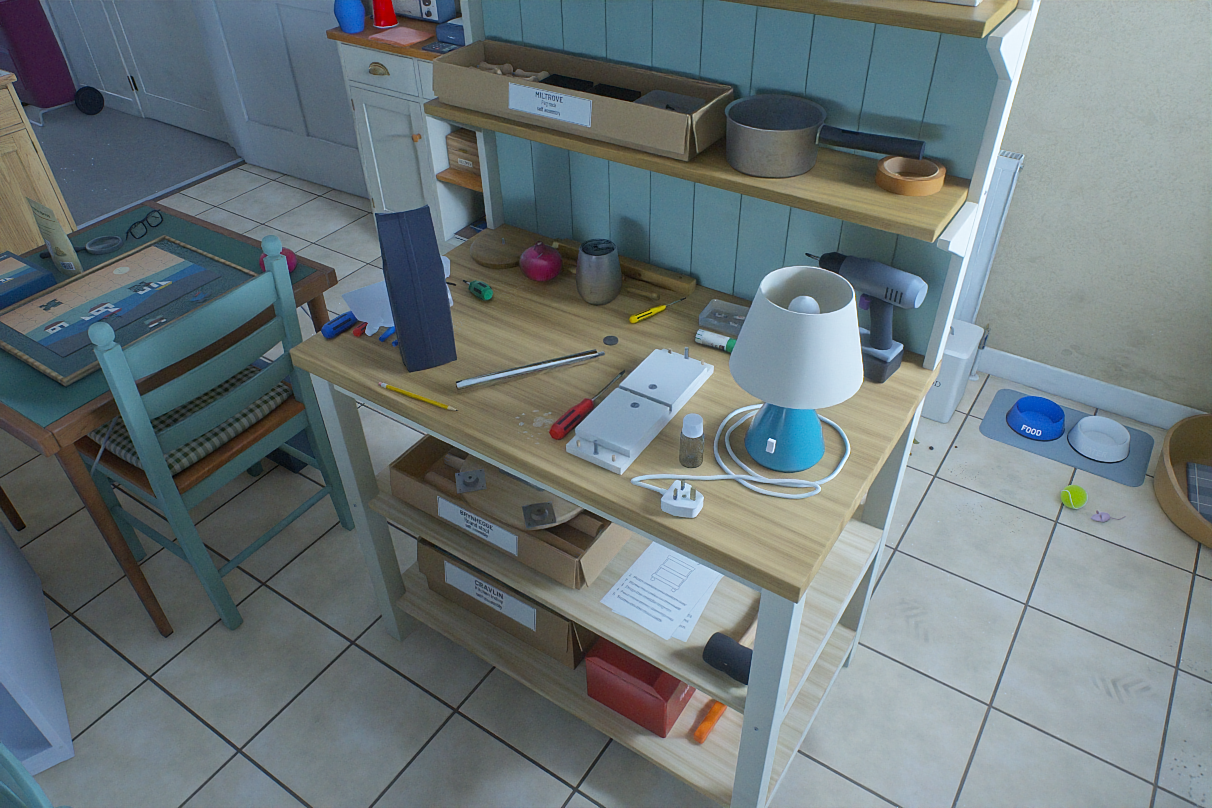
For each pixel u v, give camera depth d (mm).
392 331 1586
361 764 1847
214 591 2041
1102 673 1982
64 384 1765
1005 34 1030
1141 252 2416
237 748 1883
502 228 1909
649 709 1691
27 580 2120
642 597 1591
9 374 1807
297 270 2122
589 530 1689
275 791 1804
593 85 1495
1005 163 2417
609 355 1526
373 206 3573
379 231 1359
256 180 4187
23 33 4521
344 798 1789
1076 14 2201
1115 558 2245
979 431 2645
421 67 3003
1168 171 2273
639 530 1300
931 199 1247
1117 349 2598
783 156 1285
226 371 1833
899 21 1057
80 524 2416
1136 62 2184
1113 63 2213
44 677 1900
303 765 1848
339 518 2359
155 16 4302
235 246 2225
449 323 1472
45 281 2042
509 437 1359
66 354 1840
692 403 1416
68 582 2254
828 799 1767
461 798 1784
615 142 1425
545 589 1613
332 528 2387
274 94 3953
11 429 1694
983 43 1190
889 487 1644
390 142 3318
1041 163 2438
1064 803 1751
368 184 3521
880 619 2111
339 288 3382
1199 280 2371
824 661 1860
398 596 2010
